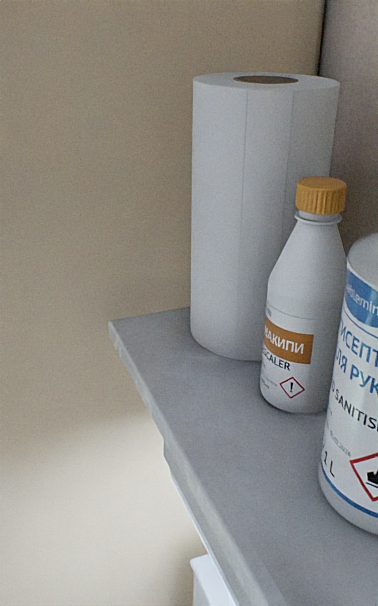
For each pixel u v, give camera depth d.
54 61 0.483
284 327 0.408
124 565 0.783
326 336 0.405
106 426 0.669
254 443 0.409
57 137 0.510
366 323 0.293
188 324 0.557
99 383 0.639
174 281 0.620
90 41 0.487
